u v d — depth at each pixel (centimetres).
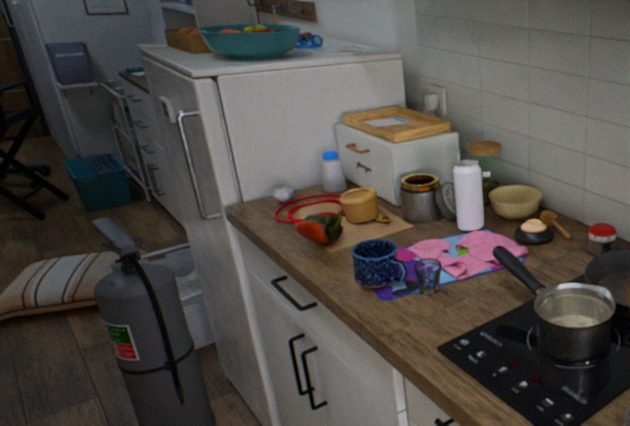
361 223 141.3
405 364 93.8
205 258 184.6
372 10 190.4
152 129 319.1
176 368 176.7
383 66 172.2
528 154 153.0
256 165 154.2
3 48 475.0
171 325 175.8
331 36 216.1
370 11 191.4
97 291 165.8
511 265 105.5
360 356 113.4
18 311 250.9
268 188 158.3
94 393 212.3
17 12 387.9
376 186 155.8
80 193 364.1
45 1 362.6
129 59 401.3
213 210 159.4
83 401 208.4
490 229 141.0
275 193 151.1
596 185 138.2
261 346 170.1
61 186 401.6
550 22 134.6
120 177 367.0
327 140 166.4
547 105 142.8
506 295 112.8
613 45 123.4
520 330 101.1
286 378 159.6
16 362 227.3
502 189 151.8
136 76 331.3
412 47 179.5
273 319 152.5
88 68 375.5
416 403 105.1
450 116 173.8
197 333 235.9
